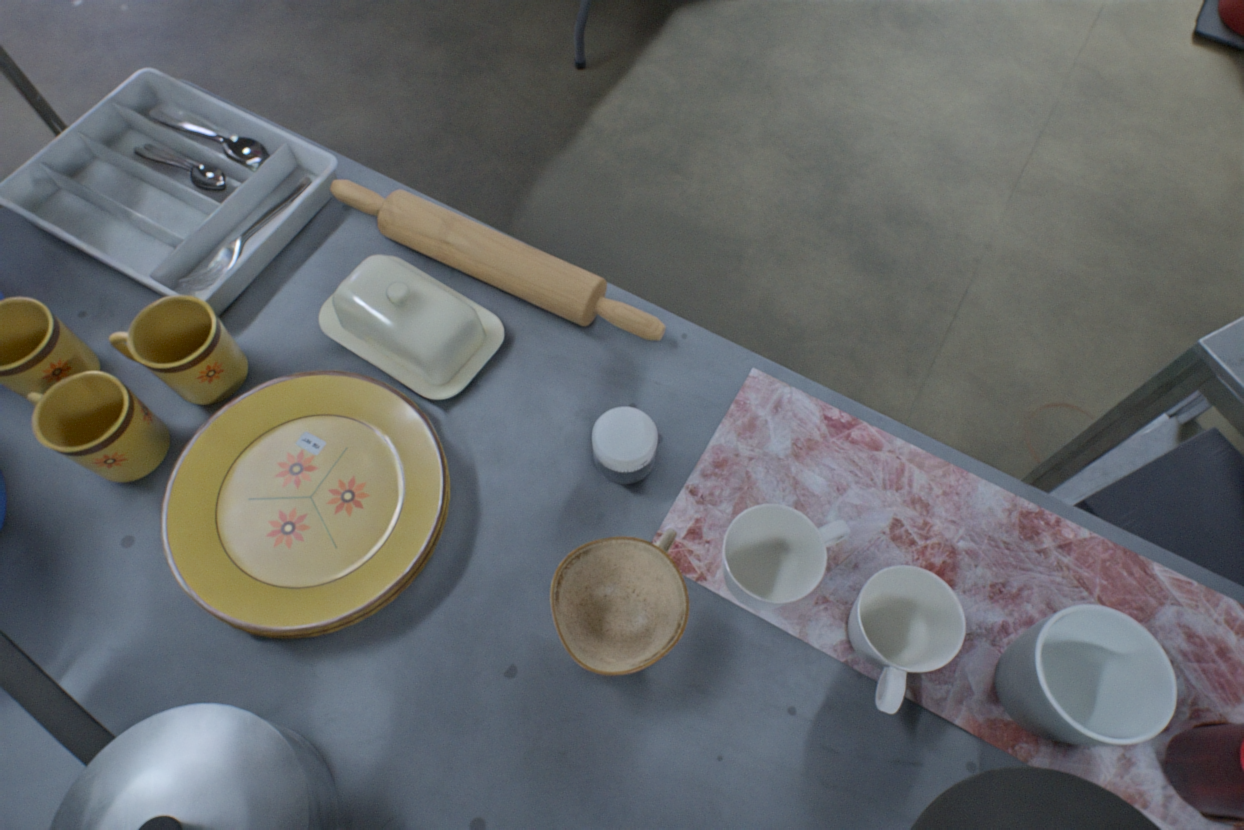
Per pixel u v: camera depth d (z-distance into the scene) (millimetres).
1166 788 700
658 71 2107
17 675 628
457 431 837
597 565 740
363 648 740
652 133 2011
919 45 2168
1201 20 2180
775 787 695
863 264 1847
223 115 985
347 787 689
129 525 786
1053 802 596
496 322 878
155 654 734
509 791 690
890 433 845
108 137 991
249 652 736
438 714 716
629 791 692
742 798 691
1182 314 1803
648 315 858
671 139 2003
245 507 769
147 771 600
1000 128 2040
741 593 712
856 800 692
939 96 2086
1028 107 2074
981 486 820
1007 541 795
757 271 1833
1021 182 1963
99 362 865
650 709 721
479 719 715
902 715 723
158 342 818
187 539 745
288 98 2041
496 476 816
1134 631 662
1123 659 685
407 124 2010
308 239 941
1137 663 672
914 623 751
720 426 844
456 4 2206
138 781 596
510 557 780
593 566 739
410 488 778
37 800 681
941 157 1994
